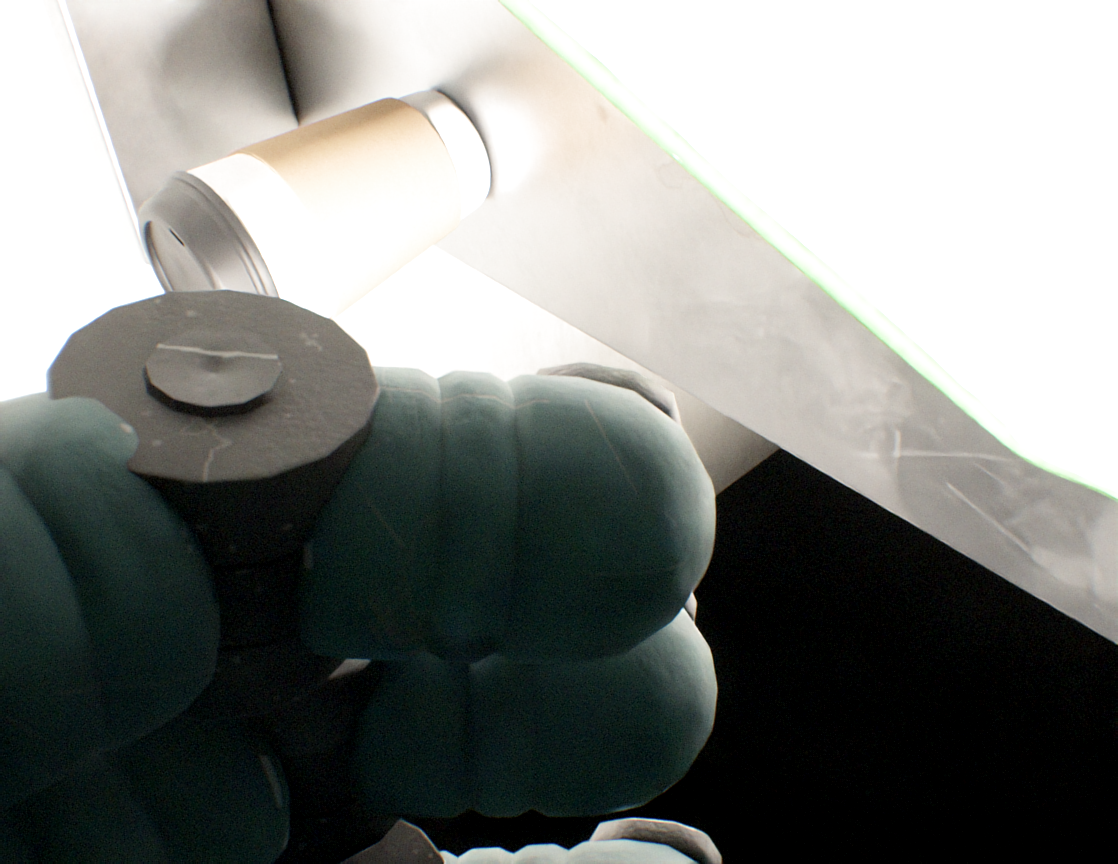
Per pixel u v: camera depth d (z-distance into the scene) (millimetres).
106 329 66
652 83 385
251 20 561
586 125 448
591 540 65
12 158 540
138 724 61
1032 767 1946
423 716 78
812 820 2508
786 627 2248
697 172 384
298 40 562
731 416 469
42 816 70
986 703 1953
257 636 65
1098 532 369
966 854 2184
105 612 57
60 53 530
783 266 411
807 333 418
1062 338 327
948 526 414
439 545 64
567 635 67
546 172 478
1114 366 320
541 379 70
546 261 507
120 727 61
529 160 482
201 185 447
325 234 456
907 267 350
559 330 785
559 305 515
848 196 355
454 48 482
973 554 412
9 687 55
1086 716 1805
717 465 942
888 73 339
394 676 79
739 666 2425
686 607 88
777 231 373
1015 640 1838
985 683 1932
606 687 79
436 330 725
